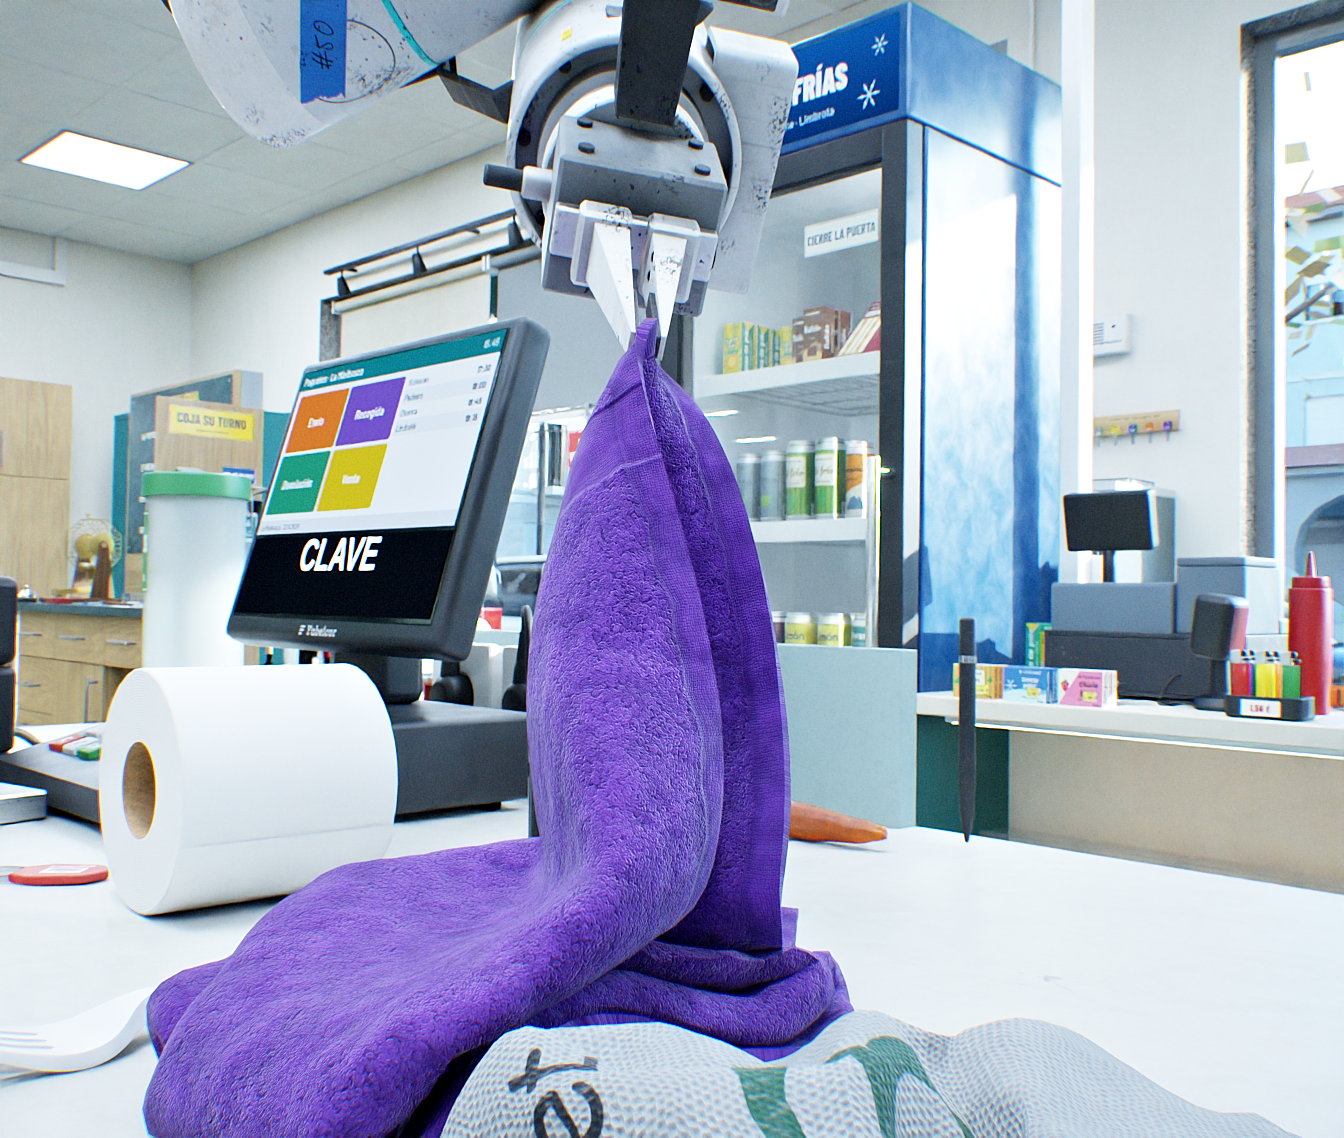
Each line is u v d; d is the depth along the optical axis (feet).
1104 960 1.756
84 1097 1.219
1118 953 1.793
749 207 1.846
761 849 1.271
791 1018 1.267
